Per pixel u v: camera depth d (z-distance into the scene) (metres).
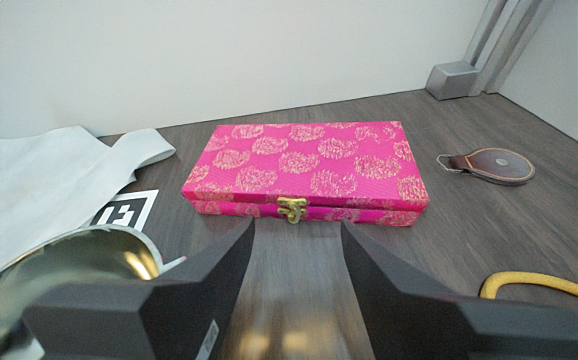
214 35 0.268
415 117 0.290
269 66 0.298
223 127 0.262
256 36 0.272
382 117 0.300
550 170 0.210
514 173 0.203
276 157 0.214
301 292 0.165
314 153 0.211
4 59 0.272
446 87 0.296
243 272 0.107
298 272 0.175
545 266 0.156
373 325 0.083
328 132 0.230
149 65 0.287
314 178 0.189
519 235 0.173
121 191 0.265
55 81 0.294
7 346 0.133
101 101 0.317
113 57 0.278
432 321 0.052
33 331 0.051
